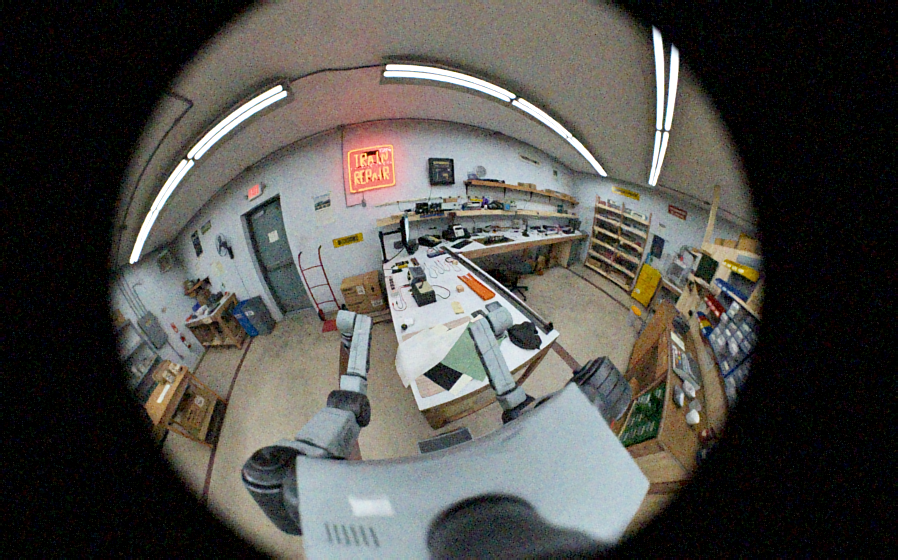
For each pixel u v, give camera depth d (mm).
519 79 427
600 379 79
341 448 104
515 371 612
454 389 523
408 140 1623
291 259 1855
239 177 681
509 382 306
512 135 1794
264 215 1373
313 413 817
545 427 56
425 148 1753
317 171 1379
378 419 948
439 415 590
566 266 3244
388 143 1562
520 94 639
